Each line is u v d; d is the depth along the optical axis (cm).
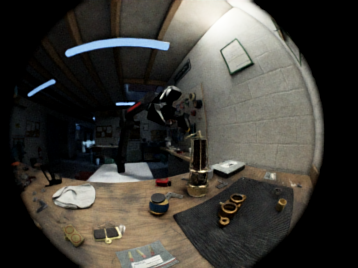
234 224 9.7
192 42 86.1
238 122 53.4
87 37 39.0
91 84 161.2
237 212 13.2
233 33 28.3
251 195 16.9
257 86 33.1
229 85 55.7
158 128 433.4
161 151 435.8
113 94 249.2
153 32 68.6
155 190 32.4
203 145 27.7
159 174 244.5
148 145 356.8
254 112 39.7
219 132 72.4
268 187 15.2
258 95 34.3
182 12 34.1
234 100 54.3
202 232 10.9
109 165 70.7
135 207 21.3
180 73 130.2
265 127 32.8
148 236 11.0
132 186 34.5
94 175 45.7
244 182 26.1
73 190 18.1
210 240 7.9
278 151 23.3
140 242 8.9
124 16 32.0
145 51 106.2
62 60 45.0
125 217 16.2
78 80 123.4
